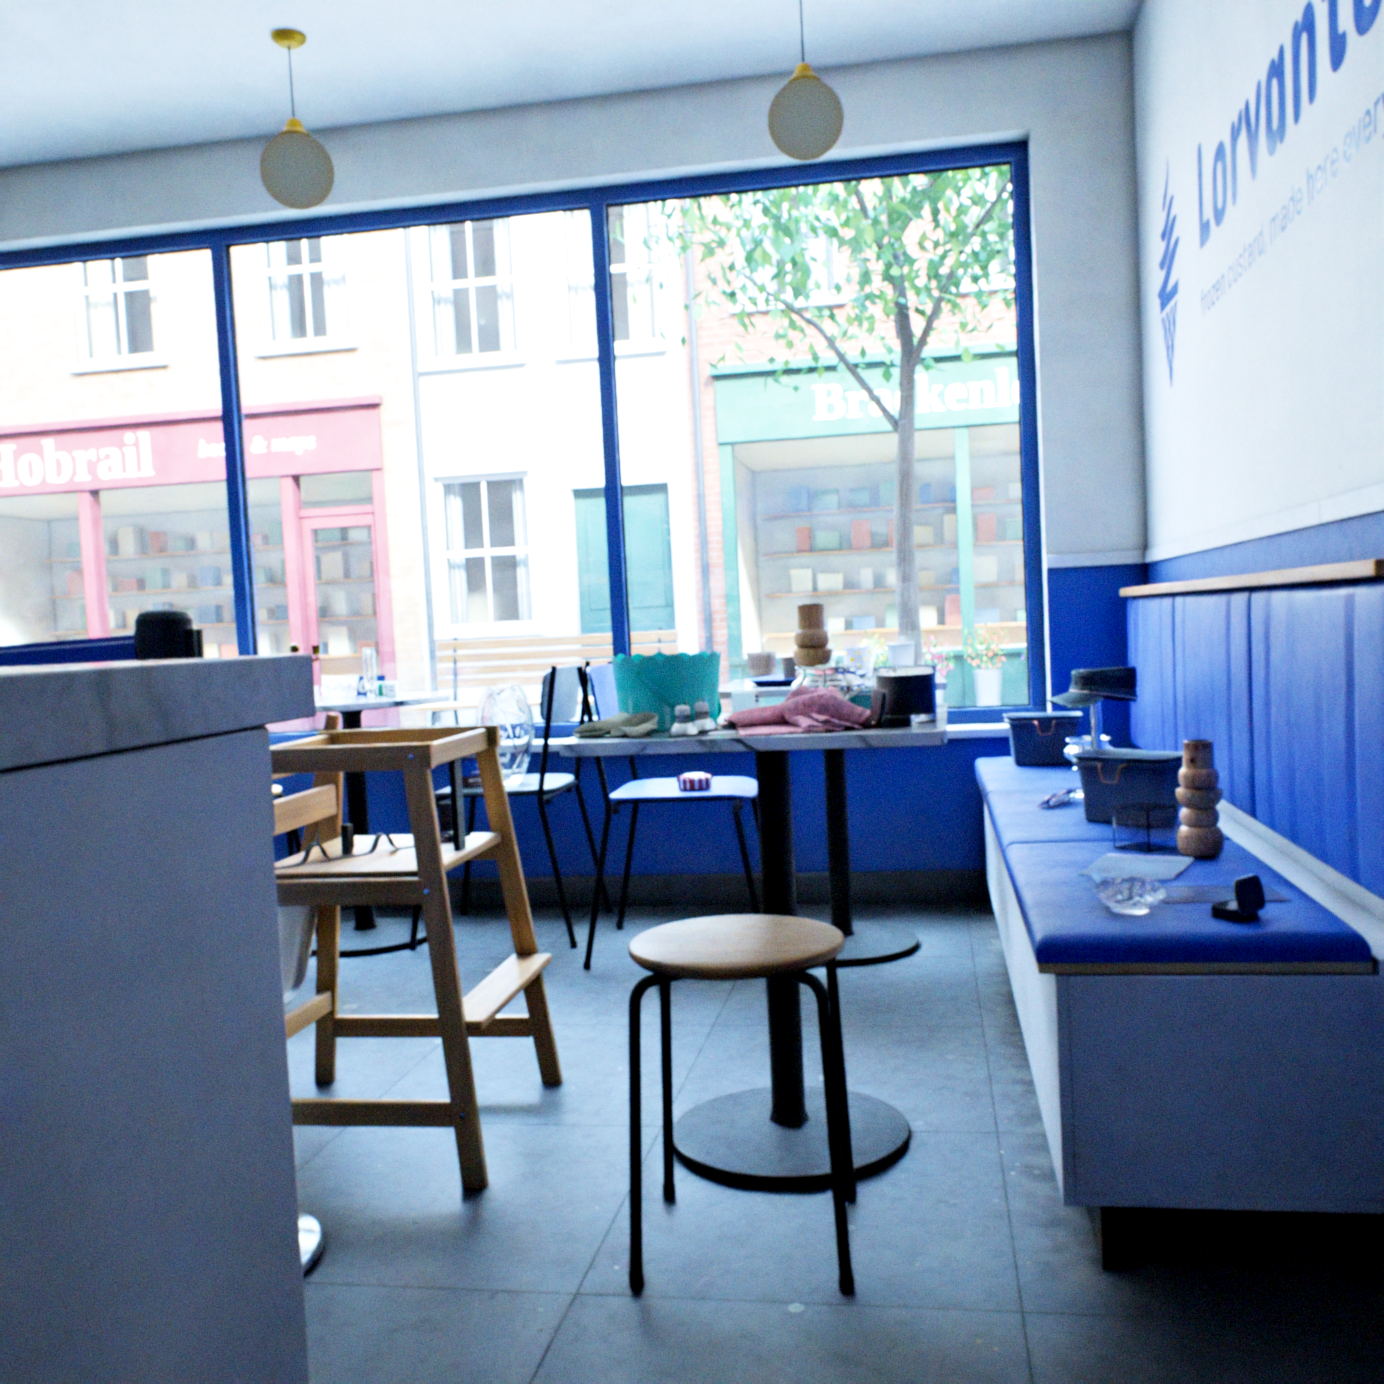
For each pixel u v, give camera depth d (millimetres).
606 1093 2590
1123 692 3006
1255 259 2598
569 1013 3142
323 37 3677
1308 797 2068
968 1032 2854
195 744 513
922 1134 2309
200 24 3564
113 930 457
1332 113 2095
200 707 514
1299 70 2259
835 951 1844
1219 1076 1765
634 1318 1743
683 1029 2975
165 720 490
